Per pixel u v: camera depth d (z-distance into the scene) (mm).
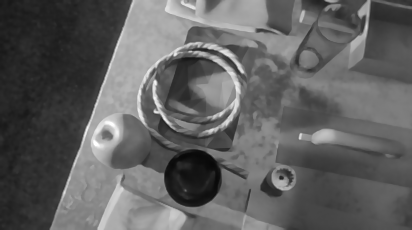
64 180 1421
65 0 1594
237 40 646
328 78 634
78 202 583
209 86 626
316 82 632
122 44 644
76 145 1452
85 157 599
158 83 618
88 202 583
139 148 524
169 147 594
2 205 1397
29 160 1437
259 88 629
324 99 626
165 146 599
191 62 635
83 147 602
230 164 589
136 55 640
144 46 644
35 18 1573
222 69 633
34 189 1412
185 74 630
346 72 637
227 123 598
